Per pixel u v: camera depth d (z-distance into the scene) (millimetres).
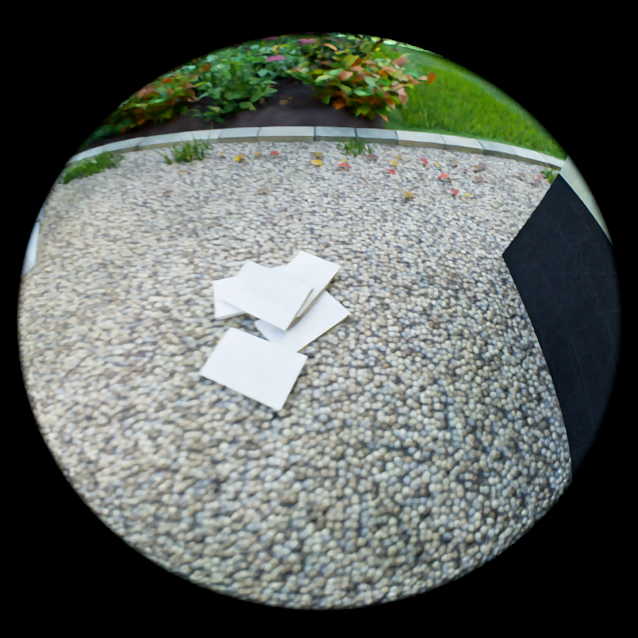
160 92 1212
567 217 506
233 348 580
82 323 632
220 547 397
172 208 884
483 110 1504
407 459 478
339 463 476
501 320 643
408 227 825
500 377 563
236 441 494
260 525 419
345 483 458
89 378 553
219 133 1167
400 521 422
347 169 1013
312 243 783
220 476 460
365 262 743
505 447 484
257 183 957
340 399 539
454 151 1137
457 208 888
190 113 1240
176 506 429
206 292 684
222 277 711
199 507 430
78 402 522
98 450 472
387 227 824
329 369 574
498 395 541
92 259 757
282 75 1637
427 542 402
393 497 444
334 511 433
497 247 786
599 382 419
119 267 736
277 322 590
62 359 576
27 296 684
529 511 413
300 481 459
